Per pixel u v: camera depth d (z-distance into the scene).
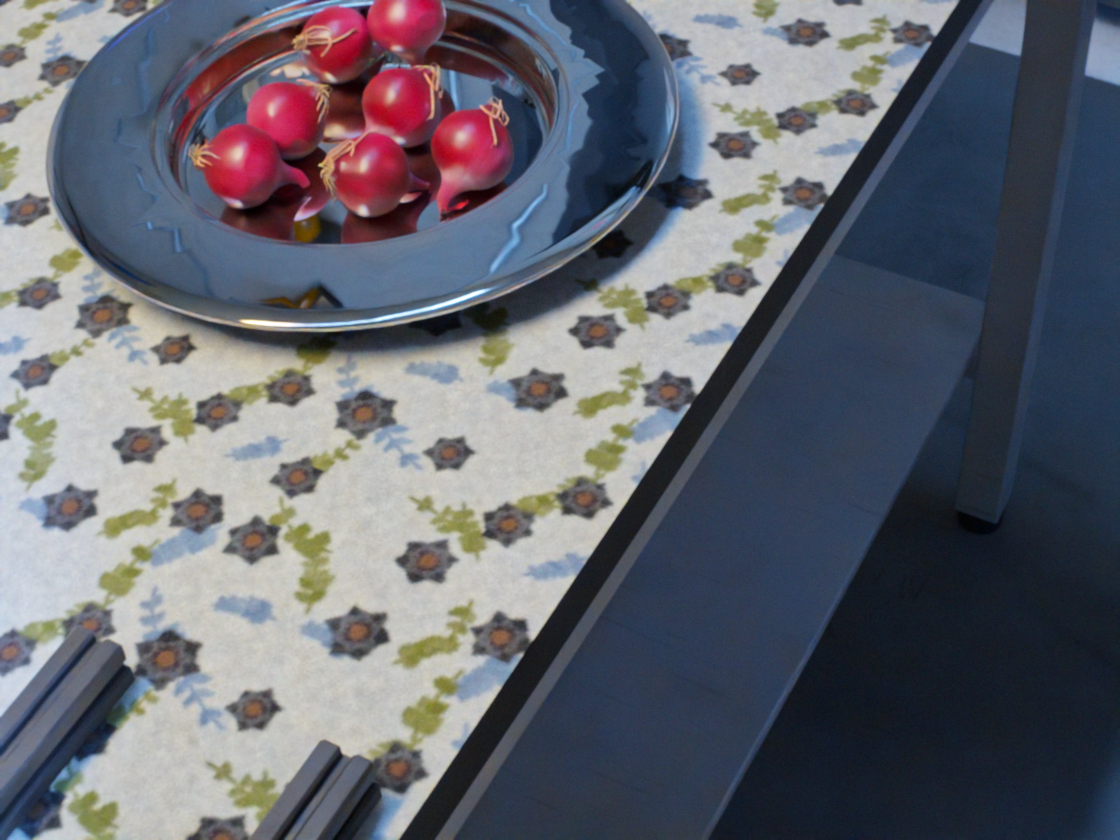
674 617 1.280
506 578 0.635
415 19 0.797
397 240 0.721
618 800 1.184
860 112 0.795
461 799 0.606
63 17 0.883
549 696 1.242
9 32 0.878
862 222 1.891
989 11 2.121
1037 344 1.466
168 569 0.646
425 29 0.801
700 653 1.258
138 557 0.650
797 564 1.305
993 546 1.598
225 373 0.710
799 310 1.476
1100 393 1.712
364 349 0.714
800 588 1.290
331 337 0.720
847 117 0.793
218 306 0.700
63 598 0.640
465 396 0.694
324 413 0.692
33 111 0.832
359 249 0.719
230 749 0.594
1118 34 2.080
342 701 0.604
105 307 0.739
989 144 1.965
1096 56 2.054
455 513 0.656
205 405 0.699
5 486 0.677
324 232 0.760
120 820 0.578
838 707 1.497
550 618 0.625
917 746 1.467
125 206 0.745
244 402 0.699
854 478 1.355
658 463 0.673
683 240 0.745
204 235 0.730
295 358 0.713
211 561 0.647
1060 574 1.573
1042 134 1.285
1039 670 1.508
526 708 0.664
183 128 0.807
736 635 1.266
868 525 1.324
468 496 0.661
